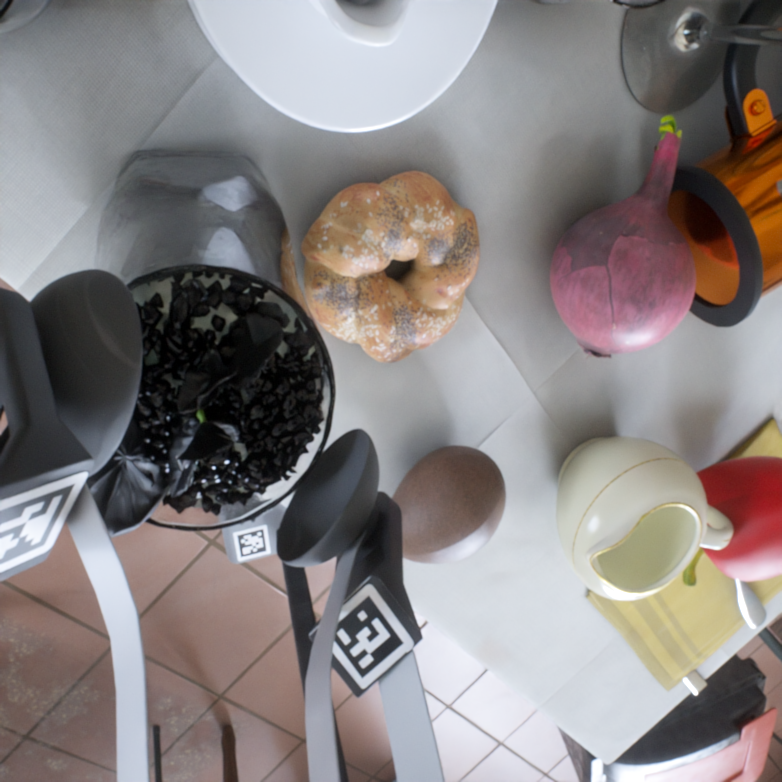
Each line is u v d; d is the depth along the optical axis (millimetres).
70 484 104
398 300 312
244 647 1441
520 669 514
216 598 1357
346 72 212
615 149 340
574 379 400
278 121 284
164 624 1345
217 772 1596
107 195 276
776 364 450
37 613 1240
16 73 248
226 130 279
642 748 1237
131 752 93
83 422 117
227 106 275
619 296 302
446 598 452
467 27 217
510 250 347
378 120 221
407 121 301
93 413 117
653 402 430
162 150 275
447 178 319
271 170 292
